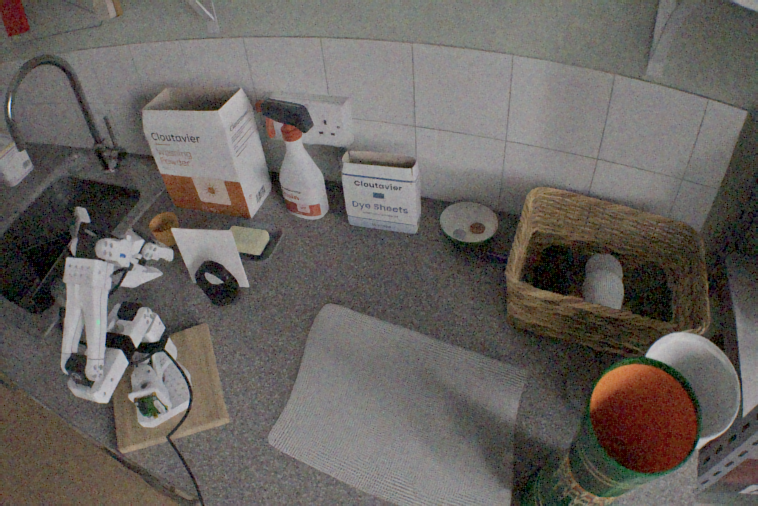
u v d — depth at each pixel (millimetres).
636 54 560
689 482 479
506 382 623
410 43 680
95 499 1353
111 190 1047
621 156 676
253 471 564
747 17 439
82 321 486
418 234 827
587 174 725
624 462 416
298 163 796
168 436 570
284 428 601
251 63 803
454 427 583
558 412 583
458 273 761
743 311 589
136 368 577
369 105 788
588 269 689
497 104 702
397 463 561
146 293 785
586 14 552
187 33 803
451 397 612
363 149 861
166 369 643
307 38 732
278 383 653
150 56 863
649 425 376
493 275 752
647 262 712
